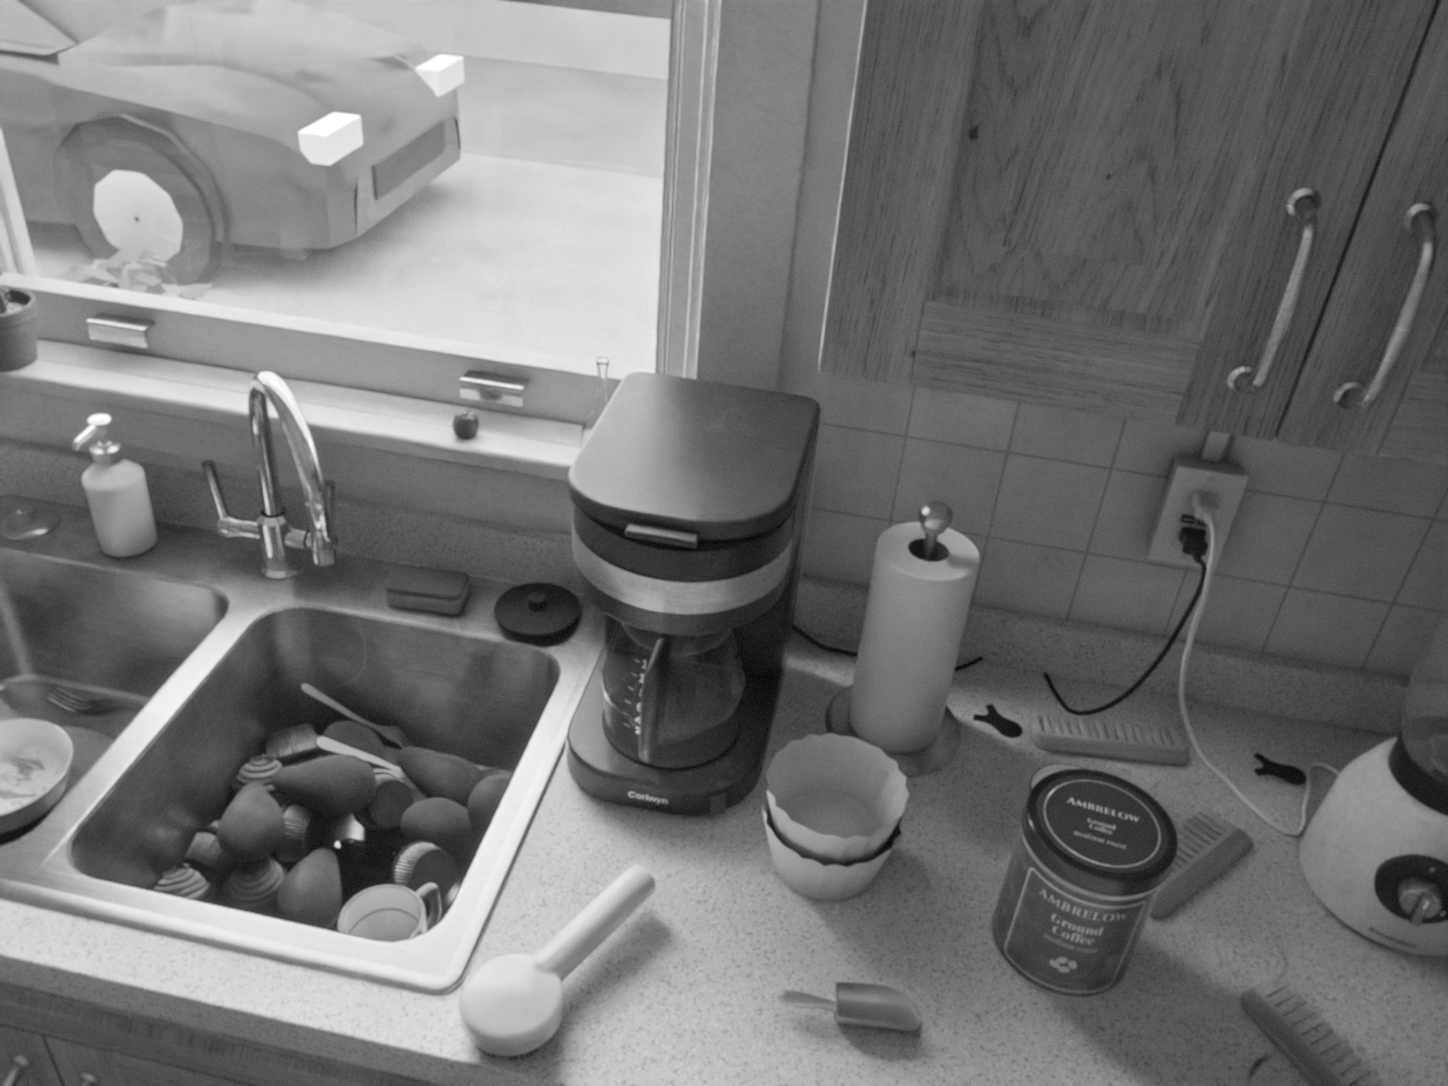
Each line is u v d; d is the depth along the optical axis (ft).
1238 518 4.134
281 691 4.727
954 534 3.926
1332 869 3.657
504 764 4.807
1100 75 2.506
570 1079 3.089
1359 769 3.648
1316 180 2.532
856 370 2.971
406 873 4.153
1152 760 4.207
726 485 3.401
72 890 3.446
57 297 4.795
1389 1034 3.373
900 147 2.660
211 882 4.261
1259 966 3.535
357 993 3.249
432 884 4.010
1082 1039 3.292
